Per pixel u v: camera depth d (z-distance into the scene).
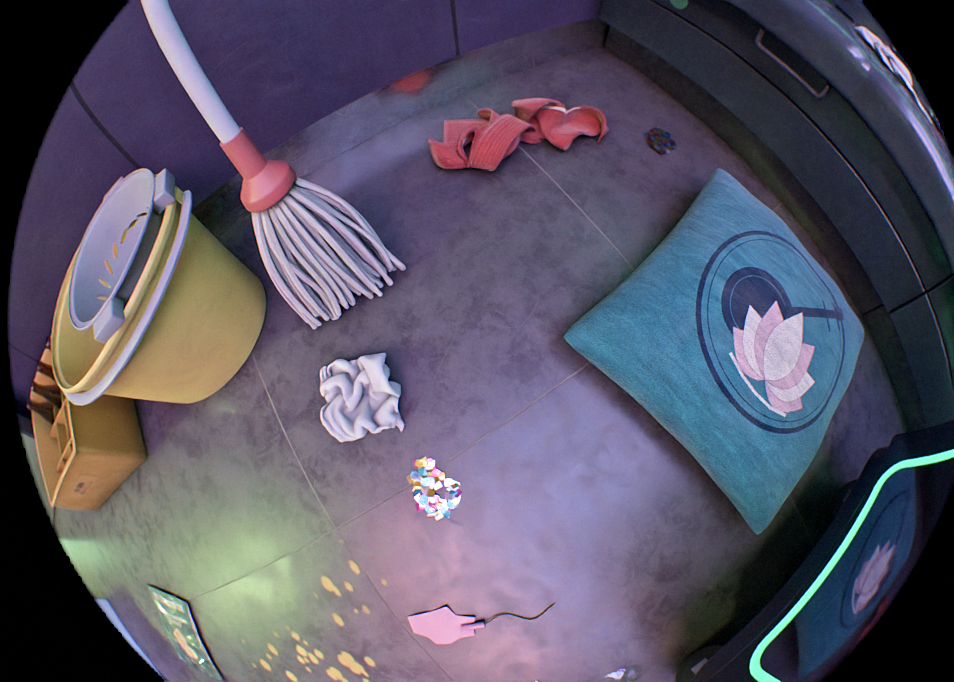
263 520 0.423
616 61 0.715
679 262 0.410
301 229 0.360
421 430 0.467
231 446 0.457
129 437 0.413
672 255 0.420
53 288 0.291
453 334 0.508
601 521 0.424
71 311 0.227
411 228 0.565
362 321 0.517
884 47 0.167
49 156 0.144
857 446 0.422
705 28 0.442
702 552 0.399
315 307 0.459
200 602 0.359
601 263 0.539
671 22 0.492
